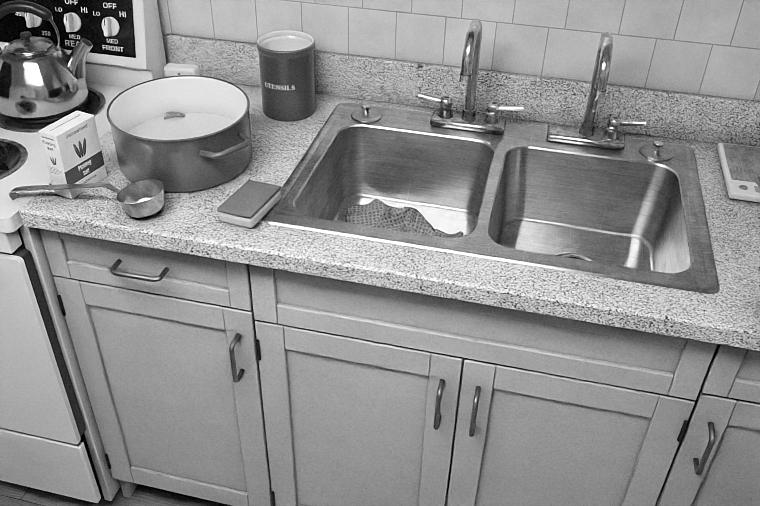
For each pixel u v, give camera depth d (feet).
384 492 5.432
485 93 5.513
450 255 4.201
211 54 5.864
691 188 4.815
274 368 4.911
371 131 5.435
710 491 4.646
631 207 5.266
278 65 5.204
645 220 5.272
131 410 5.591
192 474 5.882
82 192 4.644
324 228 4.364
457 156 5.377
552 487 4.971
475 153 5.328
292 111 5.410
